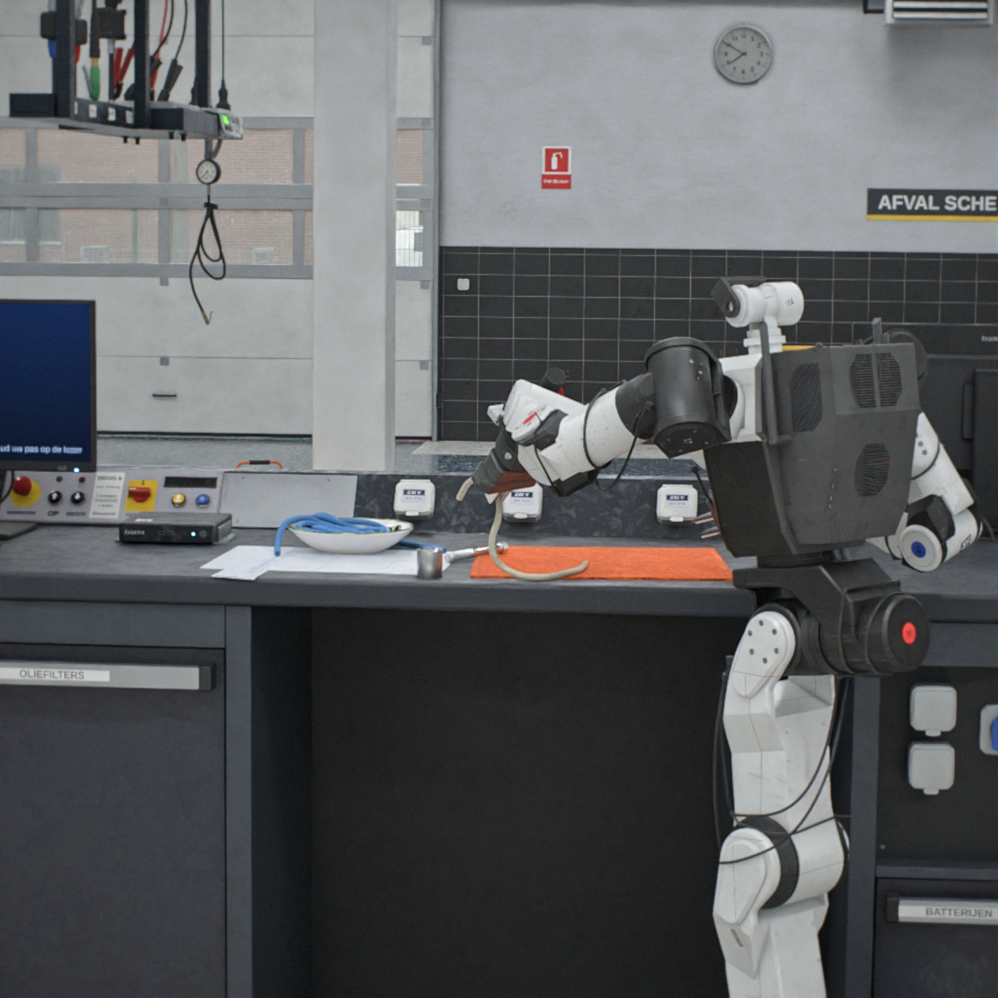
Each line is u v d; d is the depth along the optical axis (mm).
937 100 17168
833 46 17187
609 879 4863
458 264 17574
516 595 4153
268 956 4437
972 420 4866
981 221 17237
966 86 17141
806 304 17398
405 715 4860
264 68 17466
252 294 17656
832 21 17168
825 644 3677
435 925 4904
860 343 3728
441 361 17663
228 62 17483
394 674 4853
